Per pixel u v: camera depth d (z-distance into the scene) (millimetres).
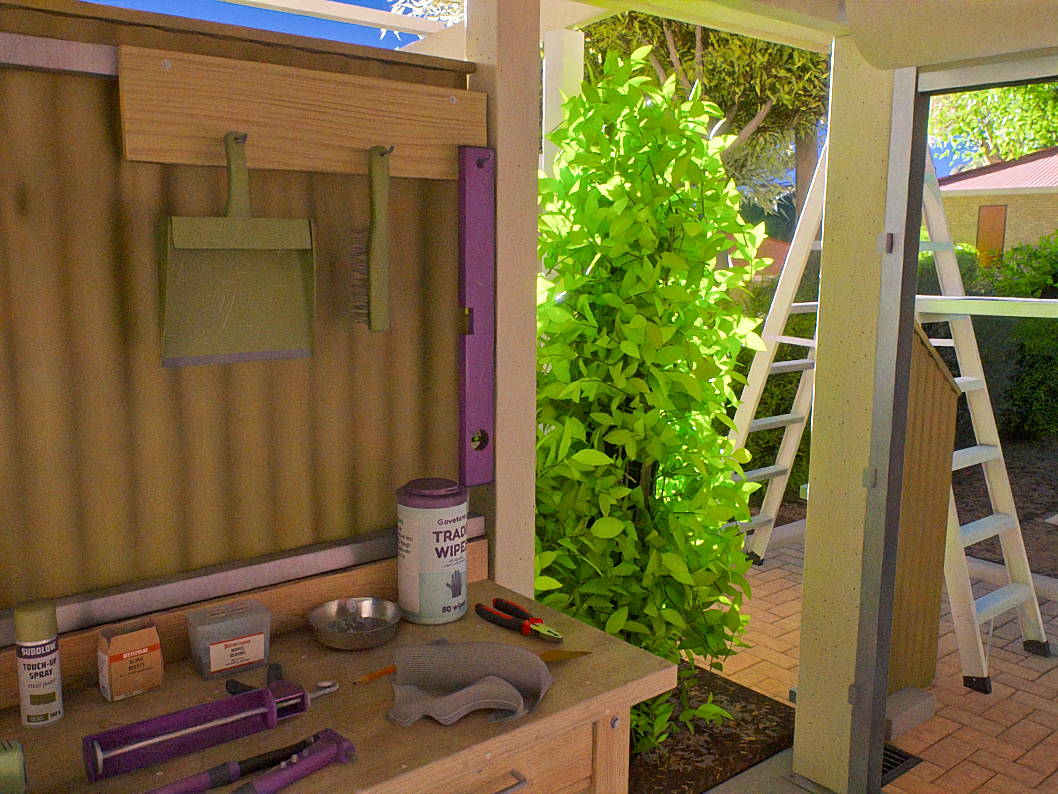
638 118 2434
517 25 1705
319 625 1568
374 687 1386
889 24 2027
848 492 2554
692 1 2761
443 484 1622
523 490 1853
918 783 2742
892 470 2528
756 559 4590
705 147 2652
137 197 1412
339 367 1650
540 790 1396
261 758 1155
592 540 2426
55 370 1360
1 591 1357
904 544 3069
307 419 1623
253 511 1587
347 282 1642
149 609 1445
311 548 1632
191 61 1363
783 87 8019
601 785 1468
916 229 2415
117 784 1133
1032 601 3623
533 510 1877
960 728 3058
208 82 1382
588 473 2547
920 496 3113
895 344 2407
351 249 1647
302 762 1142
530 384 1831
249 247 1385
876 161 2405
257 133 1438
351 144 1539
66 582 1408
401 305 1725
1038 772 2812
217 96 1393
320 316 1629
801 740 2748
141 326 1441
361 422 1706
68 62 1281
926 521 3162
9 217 1311
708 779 2700
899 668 3169
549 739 1312
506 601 1665
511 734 1265
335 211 1608
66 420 1379
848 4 2068
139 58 1318
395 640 1550
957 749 2929
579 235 2350
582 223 2427
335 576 1621
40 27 1295
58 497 1387
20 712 1303
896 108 2347
